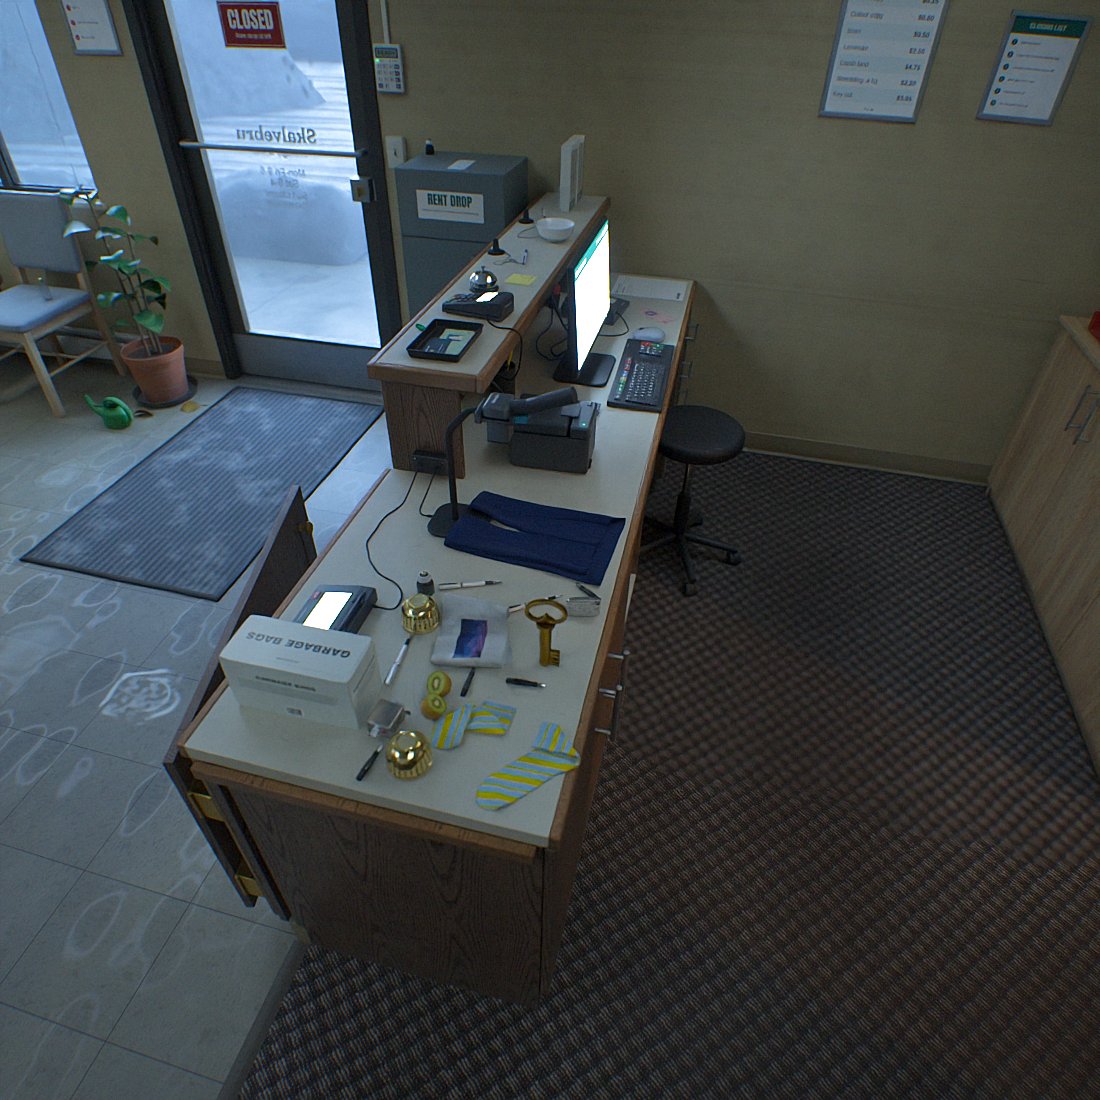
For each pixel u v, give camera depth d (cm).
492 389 206.4
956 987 158.3
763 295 288.3
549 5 244.8
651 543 264.1
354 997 155.4
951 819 190.3
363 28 262.0
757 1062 147.0
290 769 113.5
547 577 149.8
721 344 305.2
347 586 142.7
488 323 179.6
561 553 155.1
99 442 330.3
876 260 269.9
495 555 154.0
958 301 271.6
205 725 119.6
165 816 187.5
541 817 107.9
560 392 135.4
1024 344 275.1
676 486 309.4
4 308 331.5
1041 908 171.9
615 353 234.9
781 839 185.6
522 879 116.1
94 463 316.6
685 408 248.0
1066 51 218.2
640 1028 151.7
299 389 372.8
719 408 323.8
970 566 271.4
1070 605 224.6
